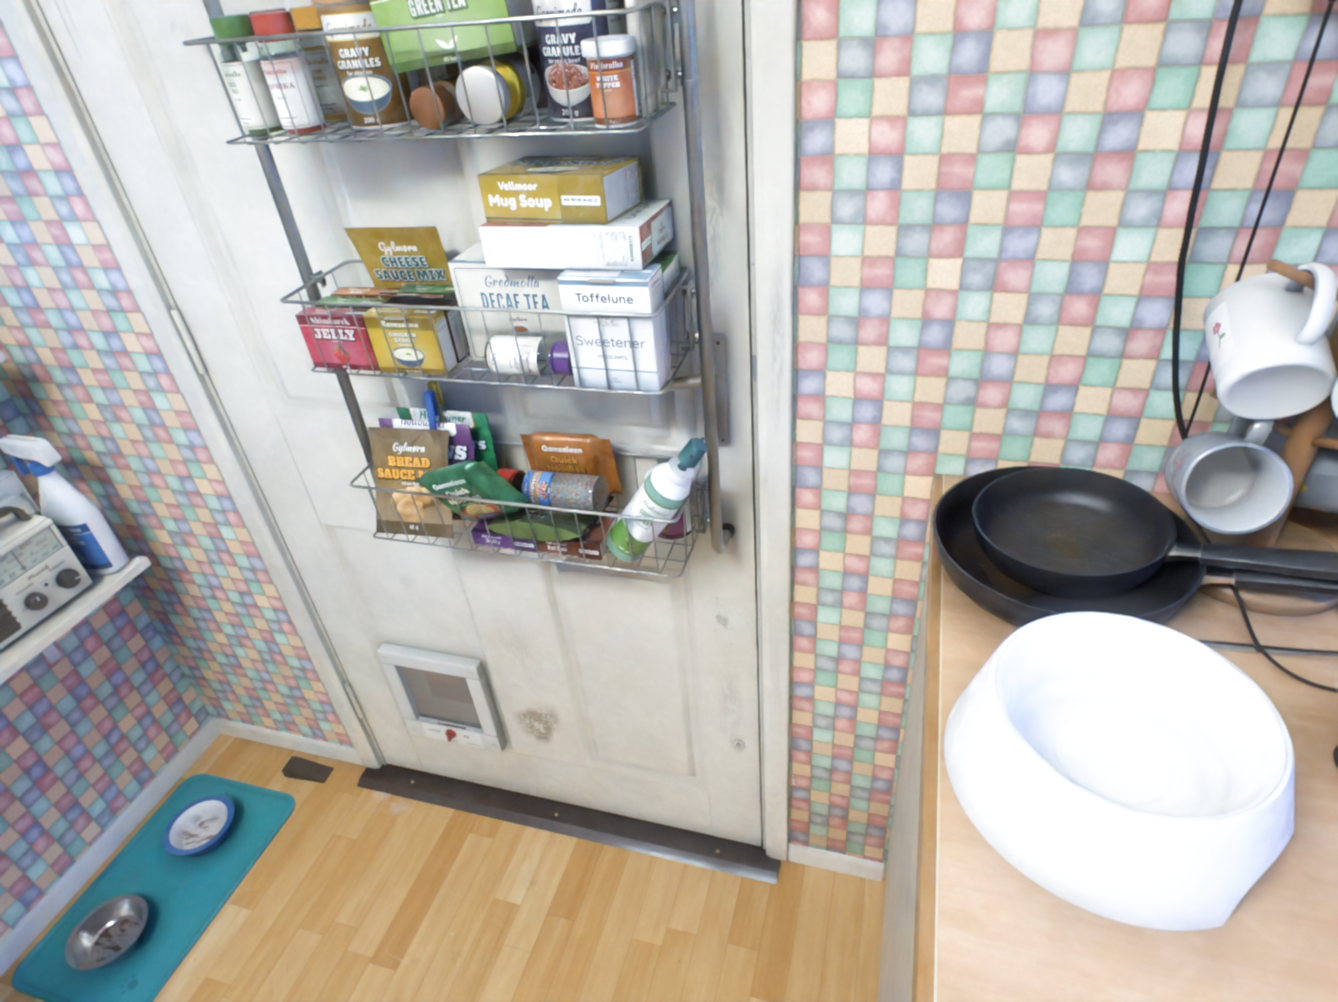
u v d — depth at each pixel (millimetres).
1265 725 538
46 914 1500
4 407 1351
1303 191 684
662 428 1028
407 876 1528
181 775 1765
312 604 1464
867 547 1033
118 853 1611
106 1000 1379
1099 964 489
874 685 1174
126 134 989
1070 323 801
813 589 1100
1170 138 689
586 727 1459
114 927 1484
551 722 1466
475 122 727
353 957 1409
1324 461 695
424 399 1025
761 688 1248
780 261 833
